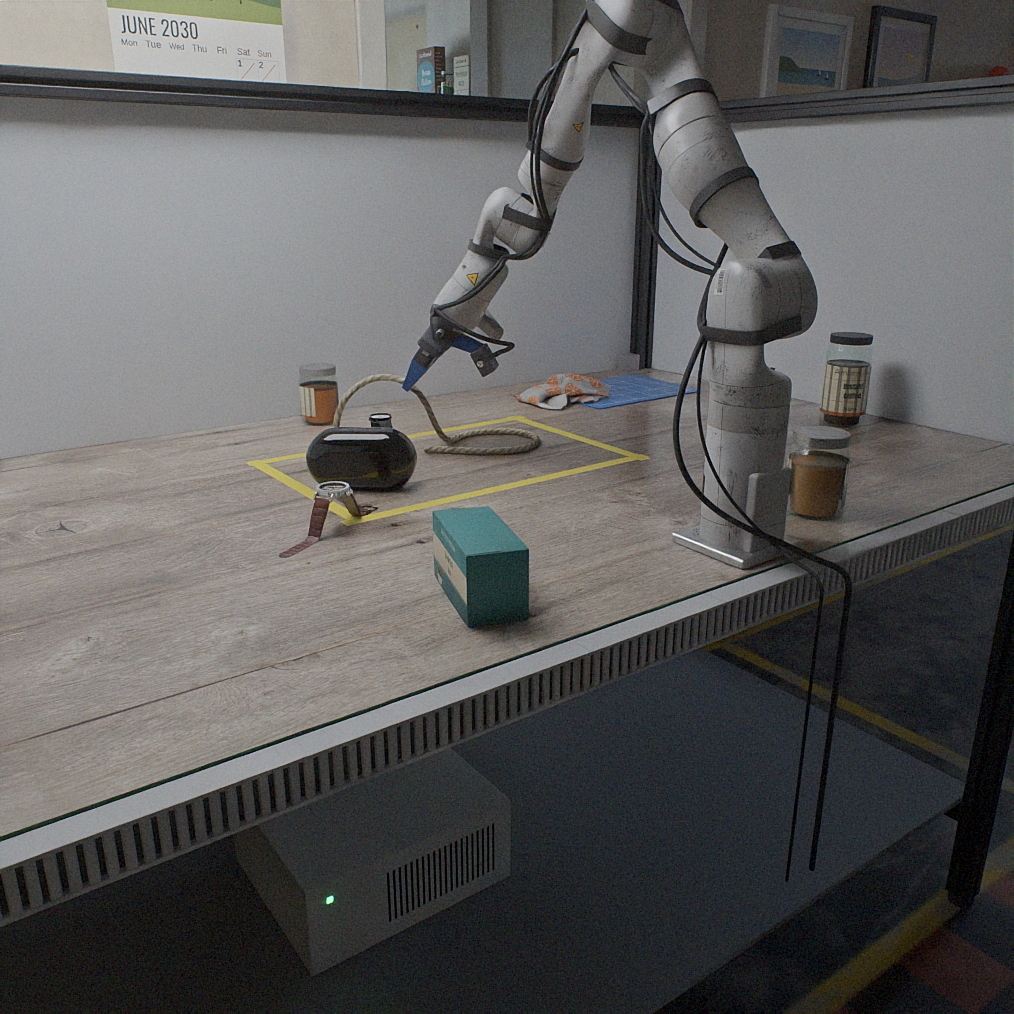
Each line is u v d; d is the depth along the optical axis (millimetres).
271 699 792
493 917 1438
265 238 1649
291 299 1707
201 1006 1281
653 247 2147
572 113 1219
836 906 1778
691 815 1671
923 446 1568
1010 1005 1563
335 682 820
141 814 652
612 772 1794
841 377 1656
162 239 1547
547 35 2570
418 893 1409
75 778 686
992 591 3165
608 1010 1275
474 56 2900
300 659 860
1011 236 1515
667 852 1578
